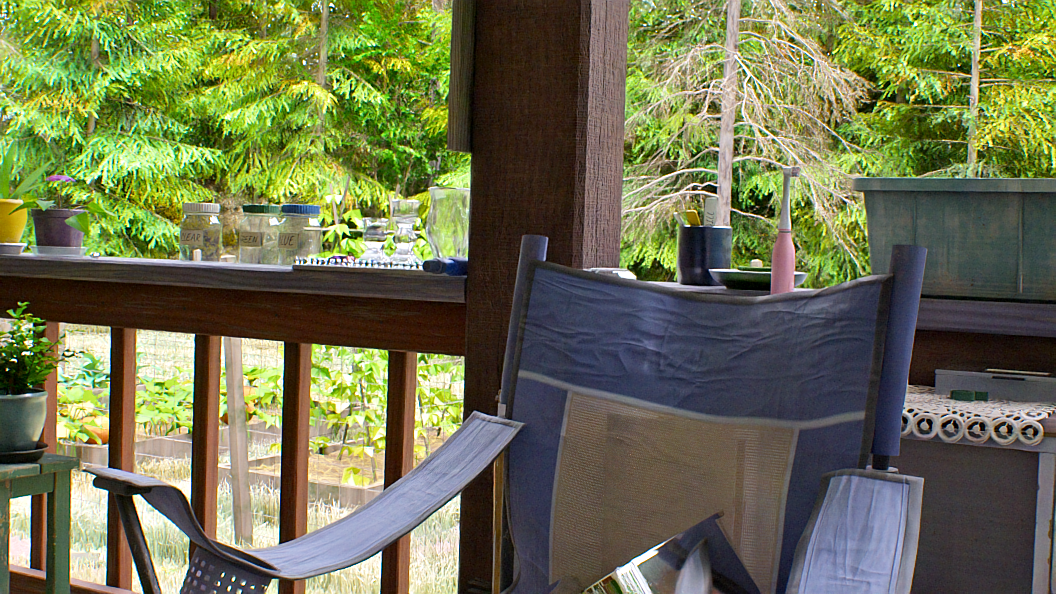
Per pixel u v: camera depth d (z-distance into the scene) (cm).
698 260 185.2
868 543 113.8
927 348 161.5
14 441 210.1
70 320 243.6
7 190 252.2
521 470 145.4
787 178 154.1
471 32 188.3
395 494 144.1
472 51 188.8
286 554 135.5
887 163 1817.0
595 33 181.4
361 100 2435.4
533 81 183.3
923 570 162.3
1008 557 157.3
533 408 145.5
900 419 120.0
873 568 111.3
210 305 226.6
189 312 229.0
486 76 187.0
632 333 142.7
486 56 186.9
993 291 158.1
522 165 184.3
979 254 158.2
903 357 120.3
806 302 130.9
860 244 1985.7
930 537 161.8
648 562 108.2
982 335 158.3
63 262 230.5
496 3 186.0
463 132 187.8
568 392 143.2
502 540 149.5
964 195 158.0
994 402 146.5
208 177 3228.5
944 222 159.6
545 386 145.0
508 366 148.9
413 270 195.2
